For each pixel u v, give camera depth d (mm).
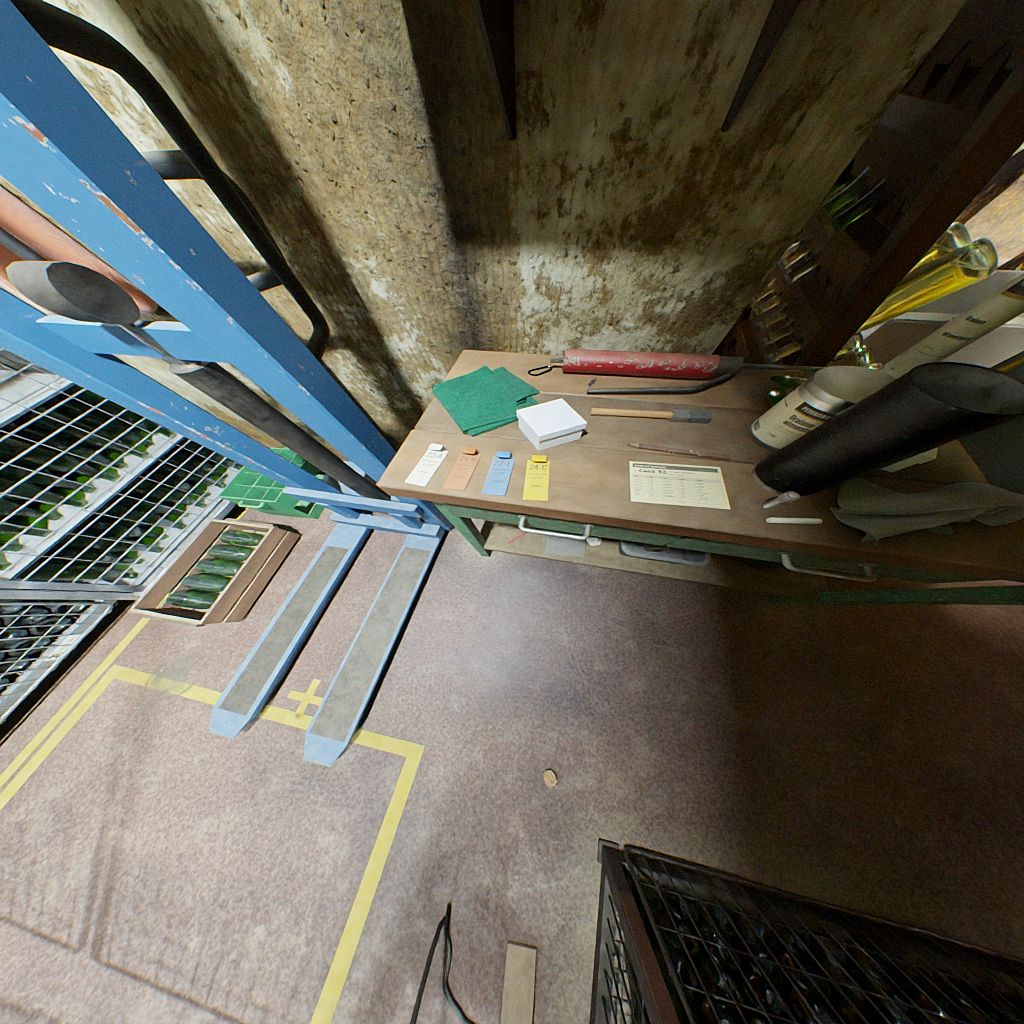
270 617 1195
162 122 280
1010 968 664
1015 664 994
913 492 412
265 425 643
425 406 929
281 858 827
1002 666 993
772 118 312
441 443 507
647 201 392
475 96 332
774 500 390
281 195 456
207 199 480
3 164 222
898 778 858
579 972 703
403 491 471
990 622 1066
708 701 978
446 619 1159
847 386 365
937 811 819
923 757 880
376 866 810
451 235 467
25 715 1046
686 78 299
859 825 811
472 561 1287
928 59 437
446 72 320
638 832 823
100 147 226
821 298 621
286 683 1063
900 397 267
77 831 877
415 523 1152
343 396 522
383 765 927
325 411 495
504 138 358
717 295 485
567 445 491
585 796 867
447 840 831
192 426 679
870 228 507
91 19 329
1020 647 1020
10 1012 709
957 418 247
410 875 799
